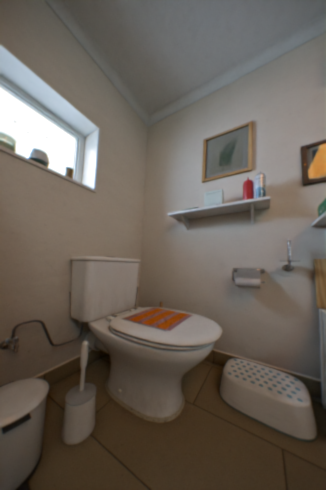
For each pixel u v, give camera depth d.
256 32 0.863
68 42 0.841
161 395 0.611
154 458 0.480
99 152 0.983
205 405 0.667
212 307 1.001
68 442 0.511
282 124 0.892
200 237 1.082
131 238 1.236
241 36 0.880
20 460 0.406
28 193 0.692
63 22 0.815
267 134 0.926
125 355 0.609
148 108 1.297
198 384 0.784
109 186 1.061
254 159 0.950
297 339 0.780
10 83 0.739
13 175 0.651
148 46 0.929
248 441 0.533
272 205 0.883
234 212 0.970
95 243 0.969
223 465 0.467
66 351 0.821
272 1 0.762
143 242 1.335
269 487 0.422
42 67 0.740
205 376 0.842
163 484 0.424
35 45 0.717
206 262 1.045
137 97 1.214
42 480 0.426
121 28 0.860
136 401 0.634
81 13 0.812
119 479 0.431
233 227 0.978
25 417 0.406
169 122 1.304
